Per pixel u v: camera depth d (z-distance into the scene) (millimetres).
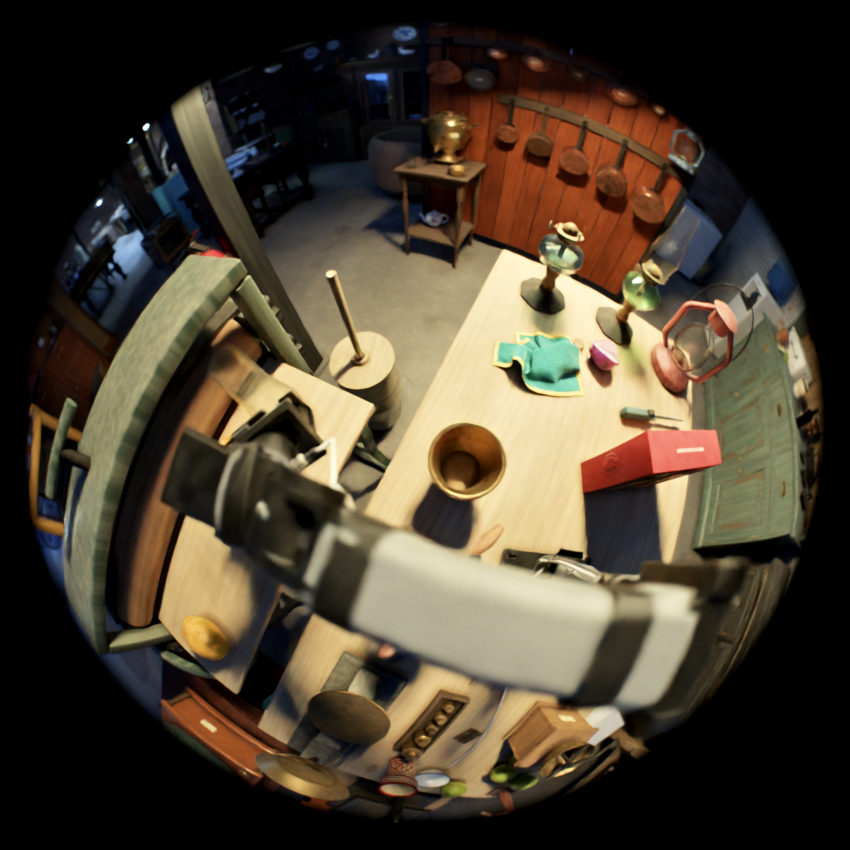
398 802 193
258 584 343
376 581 107
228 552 358
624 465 364
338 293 649
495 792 193
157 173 1159
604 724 524
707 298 1859
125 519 251
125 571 227
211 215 513
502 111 803
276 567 120
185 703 279
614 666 56
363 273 1748
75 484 166
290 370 462
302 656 388
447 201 1597
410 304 1640
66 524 141
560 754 182
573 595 83
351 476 1309
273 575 119
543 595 86
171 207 1581
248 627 314
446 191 1518
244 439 260
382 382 960
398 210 2044
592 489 457
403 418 1401
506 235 1667
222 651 259
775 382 638
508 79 571
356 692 311
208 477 156
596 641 67
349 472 1316
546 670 69
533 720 297
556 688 63
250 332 417
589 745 162
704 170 811
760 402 785
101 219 2478
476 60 493
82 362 1137
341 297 667
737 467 916
